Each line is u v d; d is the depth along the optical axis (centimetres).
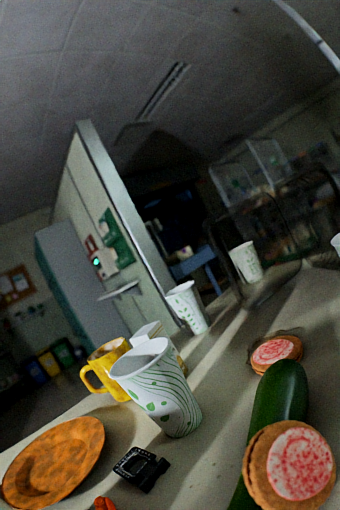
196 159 646.8
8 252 370.6
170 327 186.3
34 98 171.4
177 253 212.0
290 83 379.1
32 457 27.2
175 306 52.7
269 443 12.7
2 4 57.6
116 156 396.5
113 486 19.3
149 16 138.9
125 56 180.6
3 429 205.0
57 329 394.5
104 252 201.2
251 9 158.5
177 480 18.0
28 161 262.3
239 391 27.9
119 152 387.6
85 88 199.3
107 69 187.7
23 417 224.2
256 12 164.5
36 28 98.9
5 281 356.4
